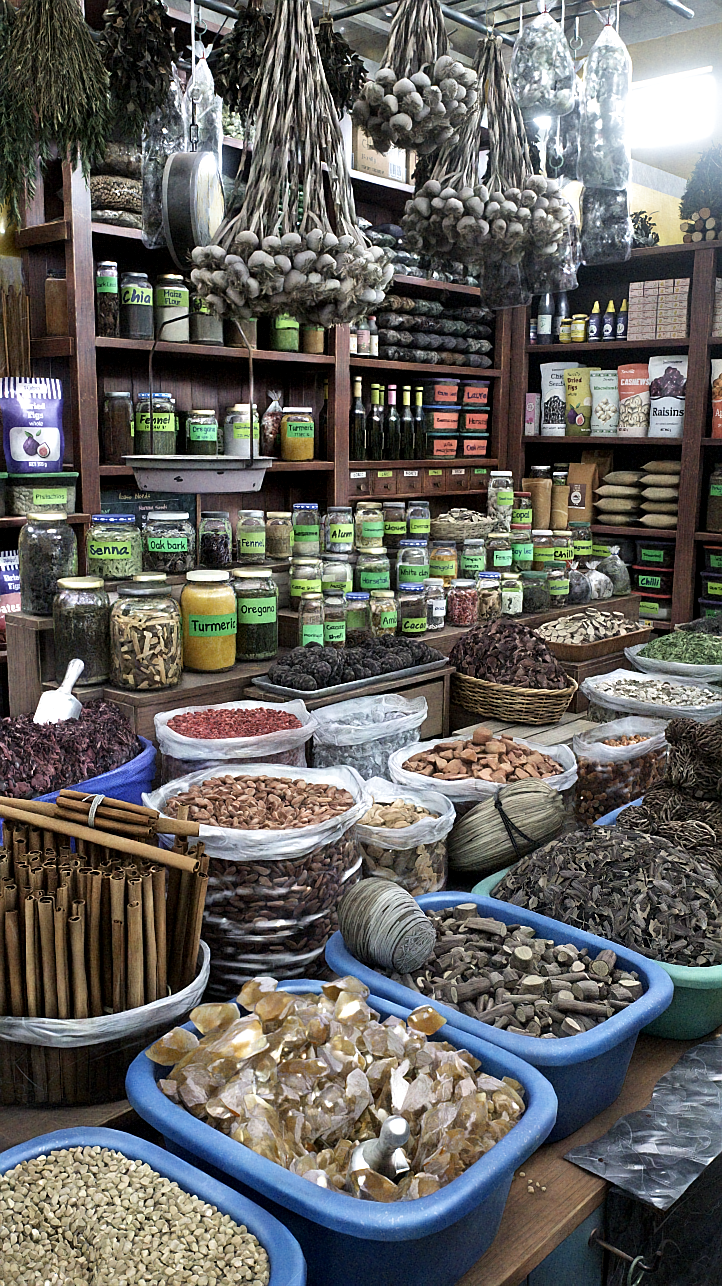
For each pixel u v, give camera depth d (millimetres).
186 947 1361
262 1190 1022
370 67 4643
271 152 1894
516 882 1700
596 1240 1248
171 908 1371
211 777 1725
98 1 3423
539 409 5160
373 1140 1064
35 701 2324
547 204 2507
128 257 3880
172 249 2385
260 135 1942
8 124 2500
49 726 1680
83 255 3423
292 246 1846
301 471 4506
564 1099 1299
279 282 1864
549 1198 1228
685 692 2672
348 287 1909
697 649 2835
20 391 3380
